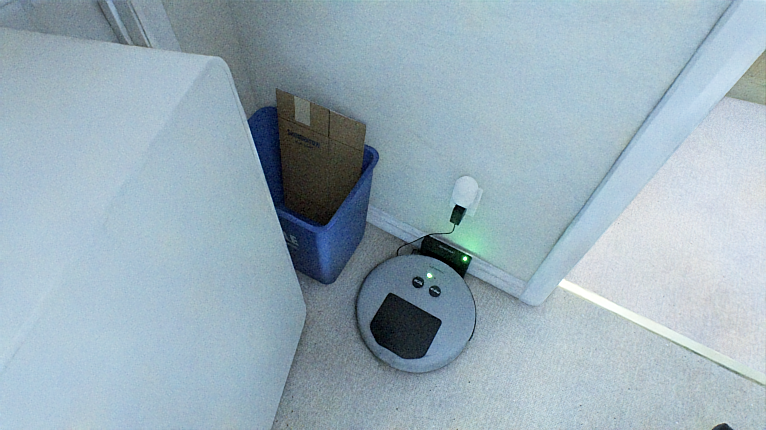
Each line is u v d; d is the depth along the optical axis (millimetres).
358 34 889
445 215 1191
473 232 1180
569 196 905
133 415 482
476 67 798
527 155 885
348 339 1209
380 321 1143
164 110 457
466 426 1086
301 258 1206
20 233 370
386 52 884
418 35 814
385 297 1186
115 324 426
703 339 1211
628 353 1188
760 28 530
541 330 1225
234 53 1121
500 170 957
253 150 675
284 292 974
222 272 643
